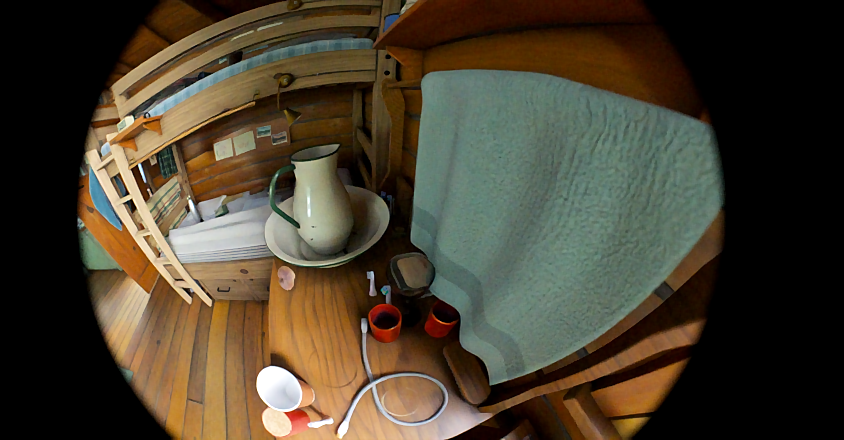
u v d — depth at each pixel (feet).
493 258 0.657
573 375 0.243
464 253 0.780
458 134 0.668
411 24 0.695
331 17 1.150
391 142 1.954
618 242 0.192
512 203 0.547
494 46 0.641
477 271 0.754
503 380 0.471
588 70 0.257
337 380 0.738
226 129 3.289
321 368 0.787
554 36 0.303
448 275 0.891
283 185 4.350
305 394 0.498
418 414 0.576
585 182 0.254
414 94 1.706
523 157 0.469
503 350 0.553
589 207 0.258
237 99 1.308
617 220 0.197
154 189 2.240
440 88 0.724
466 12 0.441
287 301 1.159
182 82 0.849
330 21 1.187
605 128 0.174
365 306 1.238
